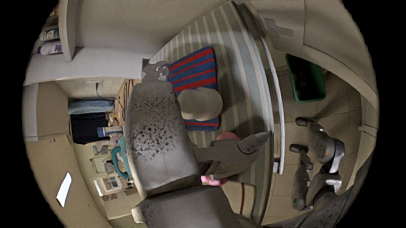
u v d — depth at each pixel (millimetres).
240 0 193
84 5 67
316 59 129
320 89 389
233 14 160
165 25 281
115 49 309
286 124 813
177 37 268
